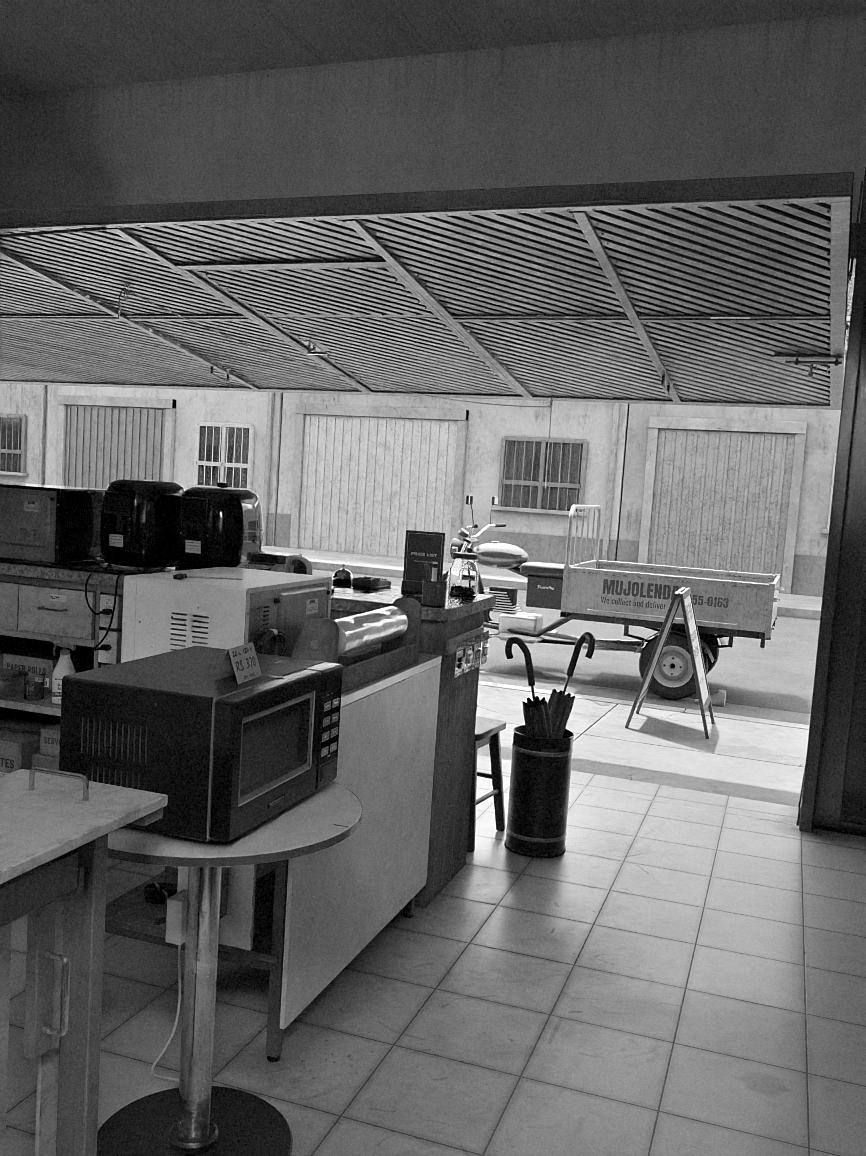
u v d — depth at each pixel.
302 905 2.453
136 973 2.853
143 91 5.727
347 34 4.948
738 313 4.337
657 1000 2.890
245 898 2.428
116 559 3.913
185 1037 2.066
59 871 1.613
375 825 2.867
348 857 2.700
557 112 4.901
